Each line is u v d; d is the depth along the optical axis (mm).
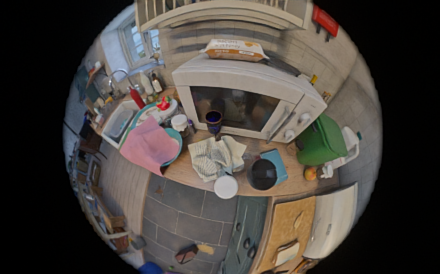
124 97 622
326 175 224
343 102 246
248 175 169
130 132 345
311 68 288
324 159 221
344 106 242
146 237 462
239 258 237
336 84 250
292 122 251
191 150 294
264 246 150
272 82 164
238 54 196
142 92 592
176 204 887
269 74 177
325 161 235
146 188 927
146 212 726
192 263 351
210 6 79
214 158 263
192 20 197
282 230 169
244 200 644
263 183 159
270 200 272
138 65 591
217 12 131
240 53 193
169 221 736
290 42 226
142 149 262
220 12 131
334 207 102
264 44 291
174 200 912
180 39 301
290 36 196
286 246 112
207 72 173
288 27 122
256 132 340
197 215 840
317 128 231
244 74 166
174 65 455
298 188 270
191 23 223
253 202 462
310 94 160
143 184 949
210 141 334
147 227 584
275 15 73
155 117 425
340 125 298
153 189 942
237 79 179
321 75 283
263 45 297
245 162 337
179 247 515
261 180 163
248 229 377
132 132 346
